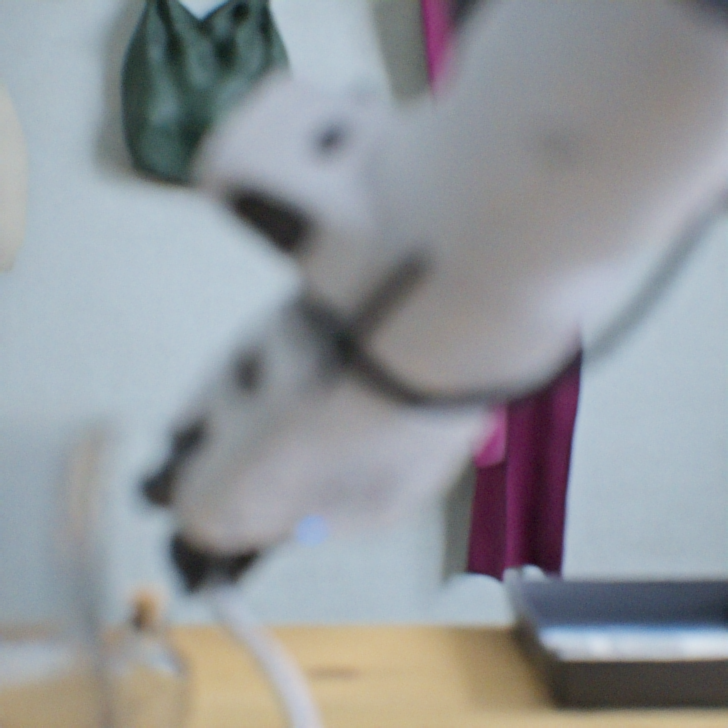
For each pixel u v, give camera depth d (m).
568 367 0.543
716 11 0.447
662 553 2.106
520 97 0.479
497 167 0.492
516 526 2.087
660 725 0.902
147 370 2.060
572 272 0.514
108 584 2.079
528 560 2.088
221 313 2.058
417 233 0.518
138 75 1.982
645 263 2.076
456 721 0.907
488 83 0.487
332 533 0.653
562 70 0.467
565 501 2.025
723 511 2.105
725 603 1.118
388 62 2.043
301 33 2.035
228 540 0.628
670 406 2.092
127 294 2.052
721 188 0.524
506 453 1.993
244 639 0.675
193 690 0.964
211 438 0.601
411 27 2.040
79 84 2.029
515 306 0.519
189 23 1.988
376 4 2.036
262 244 0.550
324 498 0.625
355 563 2.090
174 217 2.047
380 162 0.537
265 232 0.548
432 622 2.100
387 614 2.097
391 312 0.535
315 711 0.923
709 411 2.094
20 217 2.001
